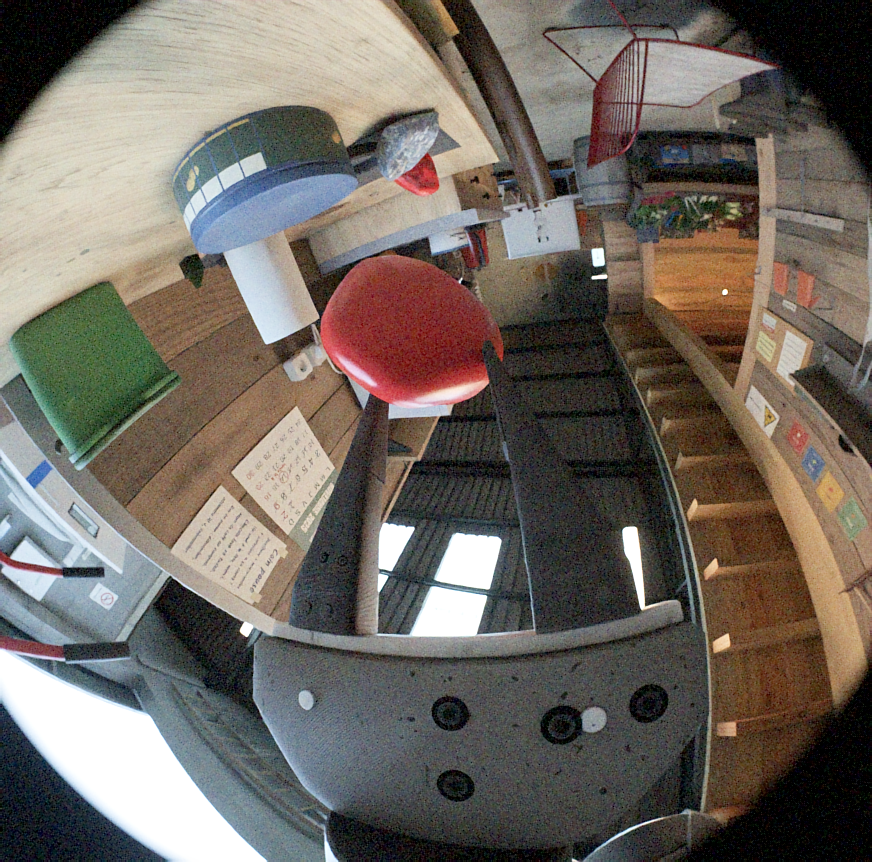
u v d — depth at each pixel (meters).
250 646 3.122
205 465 0.589
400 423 1.433
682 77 0.367
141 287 0.372
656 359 3.005
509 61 0.796
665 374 2.663
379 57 0.118
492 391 0.101
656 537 3.507
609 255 3.580
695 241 2.846
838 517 0.552
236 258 0.339
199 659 3.134
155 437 0.478
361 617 0.072
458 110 0.246
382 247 0.836
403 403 0.103
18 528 0.985
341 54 0.103
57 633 0.944
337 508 0.092
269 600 0.700
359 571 0.079
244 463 0.689
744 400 1.526
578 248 5.040
